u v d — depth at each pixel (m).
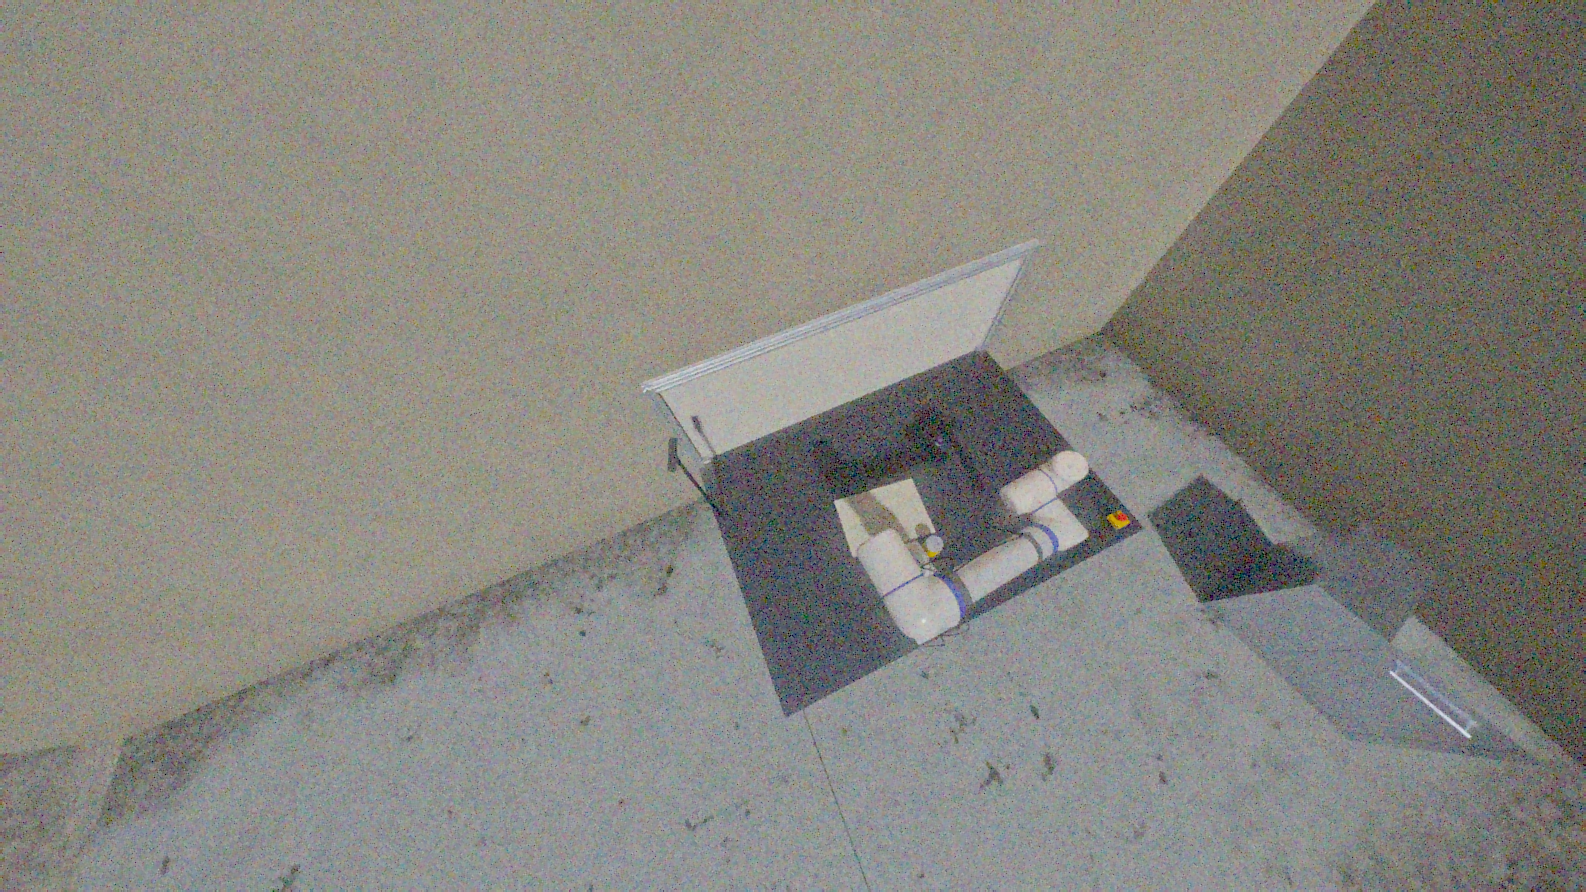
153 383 1.047
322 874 2.034
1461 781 1.980
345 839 2.095
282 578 1.823
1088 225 2.161
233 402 1.160
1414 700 1.762
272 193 0.863
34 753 2.355
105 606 1.551
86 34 0.644
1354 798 1.971
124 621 1.649
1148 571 2.516
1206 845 1.919
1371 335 2.072
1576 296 1.560
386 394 1.327
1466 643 2.183
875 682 2.308
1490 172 1.621
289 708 2.399
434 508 1.860
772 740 2.203
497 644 2.509
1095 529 1.870
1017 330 2.819
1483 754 1.656
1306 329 2.283
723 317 1.646
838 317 1.625
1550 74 1.451
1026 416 2.176
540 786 2.159
